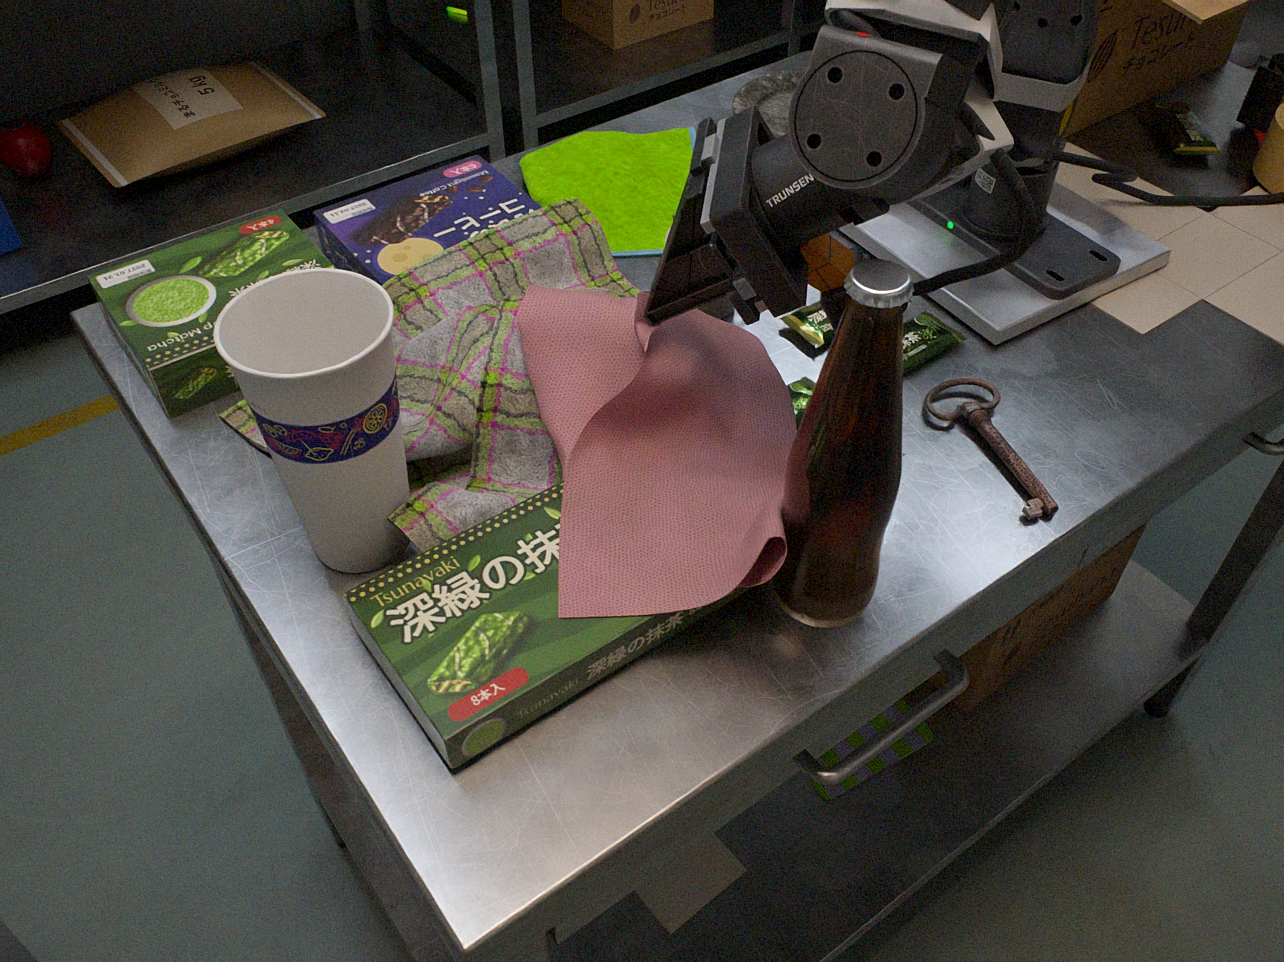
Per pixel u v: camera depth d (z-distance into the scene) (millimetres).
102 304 792
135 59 2457
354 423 574
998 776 1293
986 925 1372
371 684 611
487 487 703
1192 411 771
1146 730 1566
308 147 2280
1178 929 1370
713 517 646
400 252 829
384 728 592
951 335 807
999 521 698
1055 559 703
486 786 569
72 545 1791
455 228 853
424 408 716
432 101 2420
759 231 556
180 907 1381
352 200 878
